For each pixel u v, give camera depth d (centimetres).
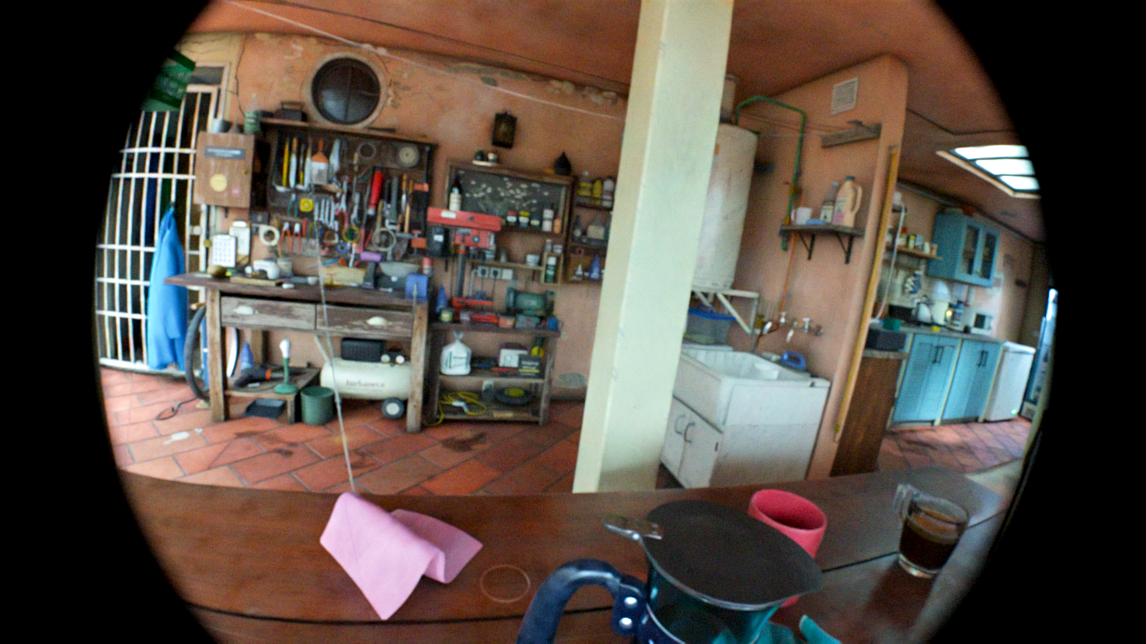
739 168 222.0
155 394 215.6
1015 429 366.1
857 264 183.6
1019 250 437.2
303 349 263.2
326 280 237.0
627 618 21.3
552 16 191.3
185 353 193.8
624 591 21.1
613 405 112.1
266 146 234.2
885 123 172.3
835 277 195.5
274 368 247.8
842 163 193.9
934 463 272.8
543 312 279.7
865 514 60.2
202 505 42.1
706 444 190.3
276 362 260.2
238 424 206.1
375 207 247.1
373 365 244.2
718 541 19.9
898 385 329.7
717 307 288.4
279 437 202.2
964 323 374.7
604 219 297.2
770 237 242.5
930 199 375.4
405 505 50.5
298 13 198.4
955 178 316.3
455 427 247.0
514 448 231.7
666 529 21.0
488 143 268.1
